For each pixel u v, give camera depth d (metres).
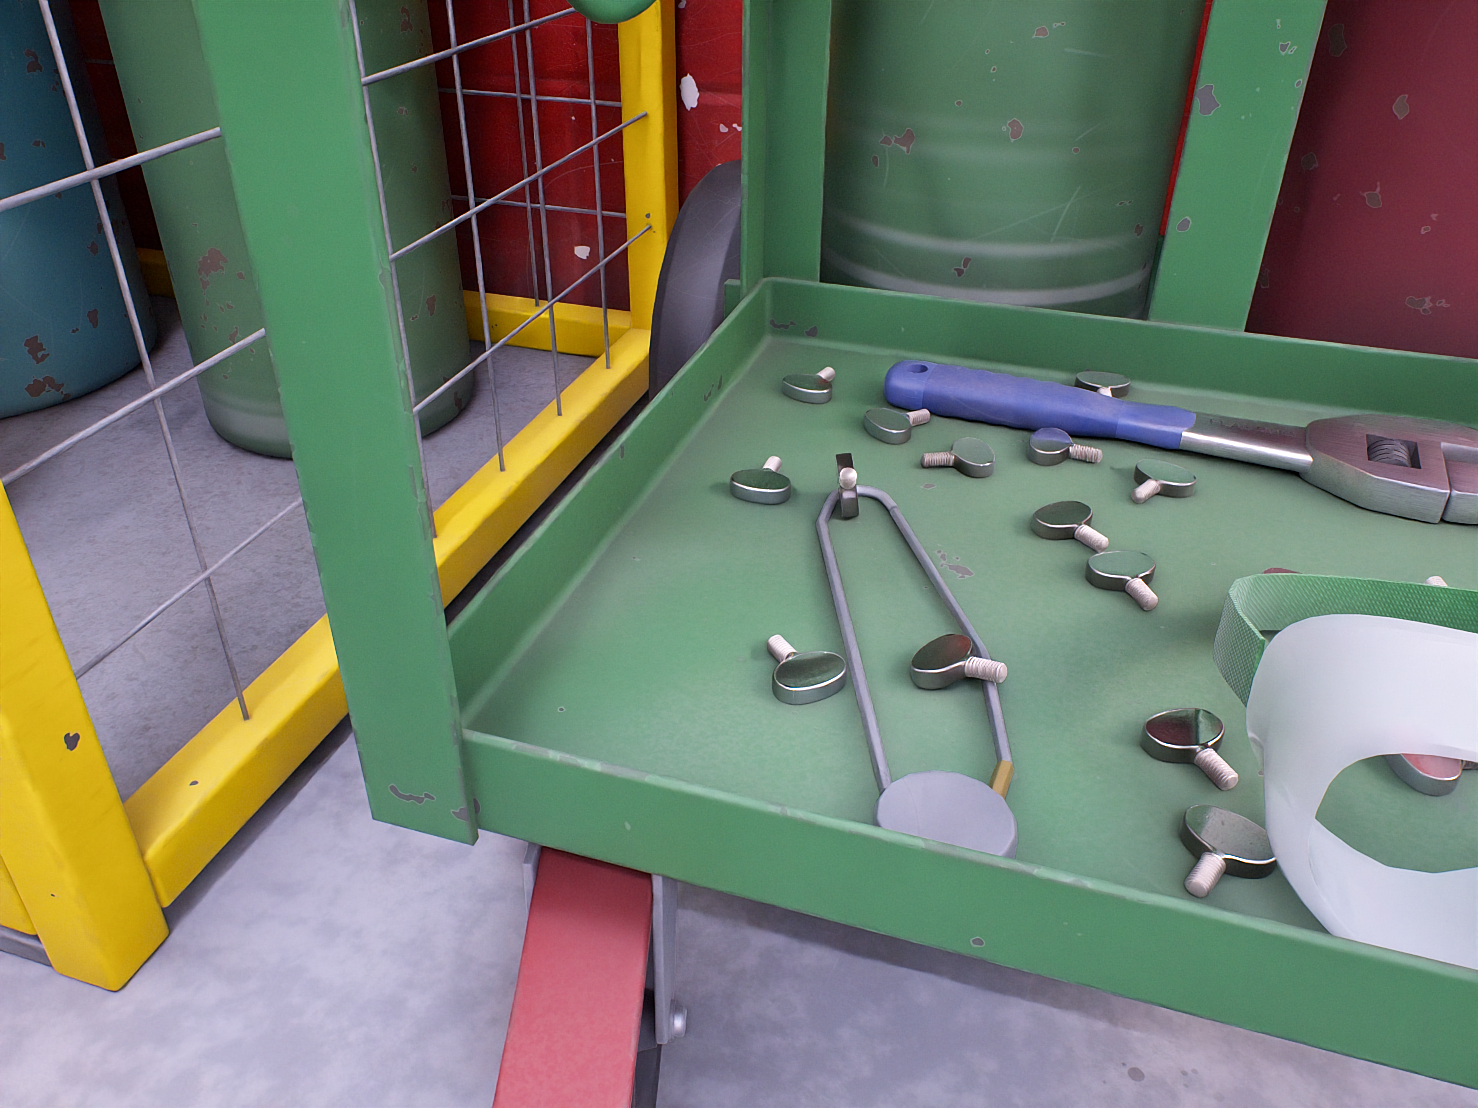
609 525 0.425
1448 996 0.237
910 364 0.517
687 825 0.282
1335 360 0.504
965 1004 0.437
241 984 0.442
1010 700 0.350
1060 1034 0.426
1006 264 0.558
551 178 0.893
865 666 0.363
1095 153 0.535
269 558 0.665
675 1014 0.370
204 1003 0.435
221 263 0.686
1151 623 0.383
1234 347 0.515
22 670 0.371
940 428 0.499
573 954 0.320
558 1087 0.296
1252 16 0.452
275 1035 0.424
